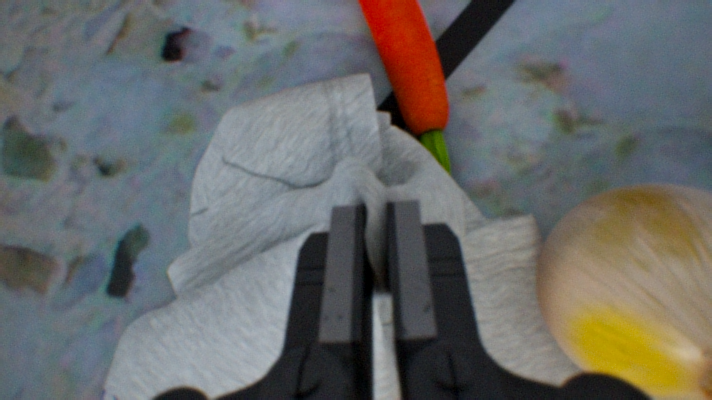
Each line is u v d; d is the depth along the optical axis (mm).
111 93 276
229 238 208
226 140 212
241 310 151
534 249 197
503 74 233
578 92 223
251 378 152
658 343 137
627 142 214
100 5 293
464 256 198
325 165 204
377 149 205
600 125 218
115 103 274
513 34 236
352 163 113
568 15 233
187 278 203
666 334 136
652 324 137
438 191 123
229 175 209
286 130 203
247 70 262
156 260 246
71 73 285
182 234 246
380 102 242
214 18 274
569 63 227
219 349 158
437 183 125
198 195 244
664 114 214
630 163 212
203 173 244
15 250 264
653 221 144
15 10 306
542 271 170
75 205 263
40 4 303
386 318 139
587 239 154
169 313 184
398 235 93
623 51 224
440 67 240
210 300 169
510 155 223
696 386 137
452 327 80
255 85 259
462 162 226
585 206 166
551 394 69
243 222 210
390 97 241
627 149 213
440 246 95
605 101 220
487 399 64
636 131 214
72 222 261
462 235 149
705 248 136
